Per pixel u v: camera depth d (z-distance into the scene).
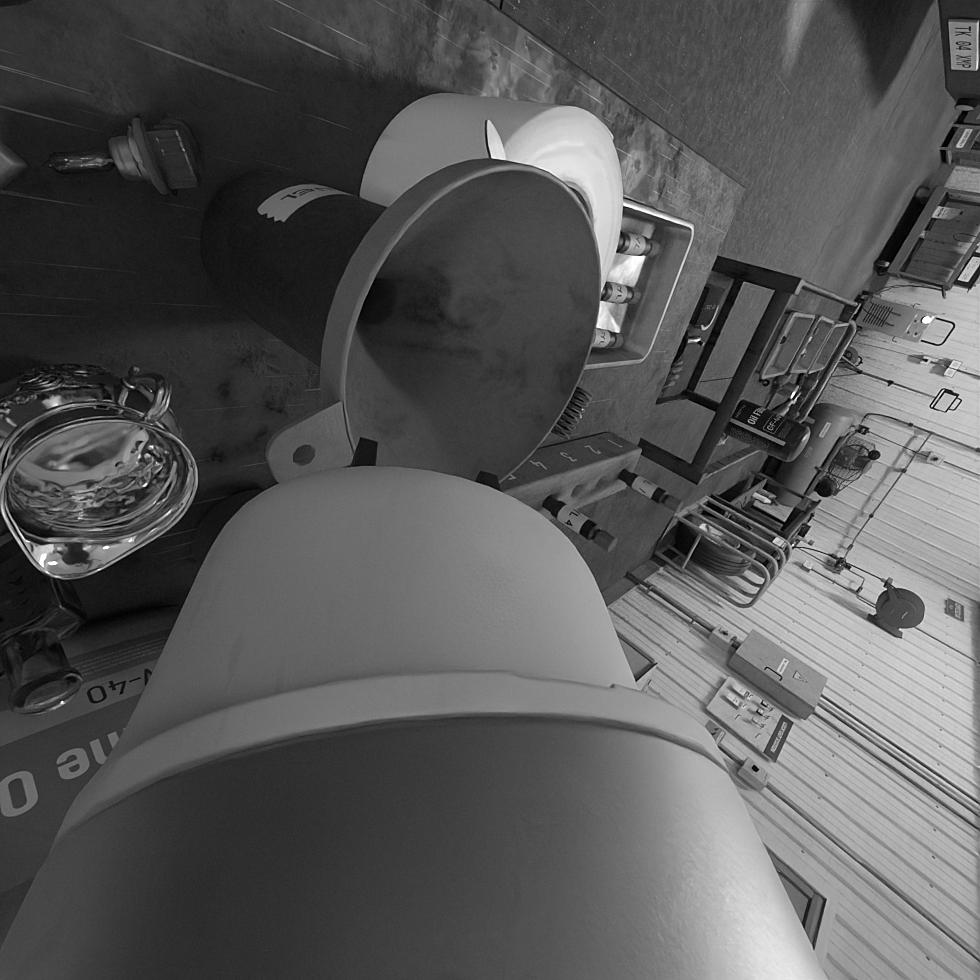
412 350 0.259
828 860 2.771
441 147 0.281
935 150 5.039
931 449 6.095
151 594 0.361
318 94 0.279
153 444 0.299
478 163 0.159
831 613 5.029
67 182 0.227
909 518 6.379
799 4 2.071
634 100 1.670
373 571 0.065
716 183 0.630
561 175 0.293
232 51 0.244
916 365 6.034
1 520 0.274
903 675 4.418
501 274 0.238
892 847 2.916
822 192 3.356
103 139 0.228
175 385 0.302
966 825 3.199
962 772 3.591
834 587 5.476
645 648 3.914
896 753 3.584
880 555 6.586
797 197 3.090
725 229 0.711
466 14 0.313
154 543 0.343
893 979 2.342
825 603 5.145
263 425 0.357
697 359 1.865
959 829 3.161
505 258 0.230
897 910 2.624
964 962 2.478
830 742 3.526
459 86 0.333
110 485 0.292
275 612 0.059
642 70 1.628
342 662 0.053
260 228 0.235
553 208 0.204
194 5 0.227
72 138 0.222
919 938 2.531
